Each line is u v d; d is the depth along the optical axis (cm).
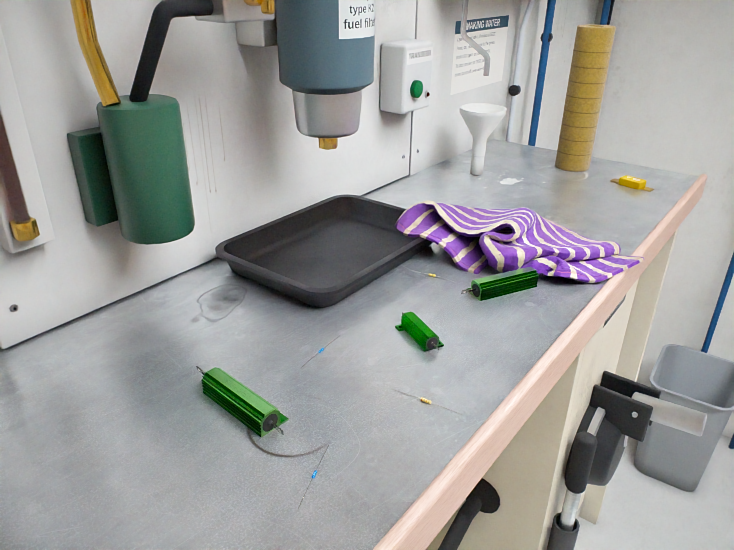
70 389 51.4
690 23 143.8
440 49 101.0
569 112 104.4
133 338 58.5
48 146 54.0
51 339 58.2
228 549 37.5
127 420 48.0
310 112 64.4
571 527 91.3
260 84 71.7
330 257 74.9
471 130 101.7
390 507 40.5
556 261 69.5
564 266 68.5
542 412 81.8
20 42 49.7
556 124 155.5
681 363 165.2
